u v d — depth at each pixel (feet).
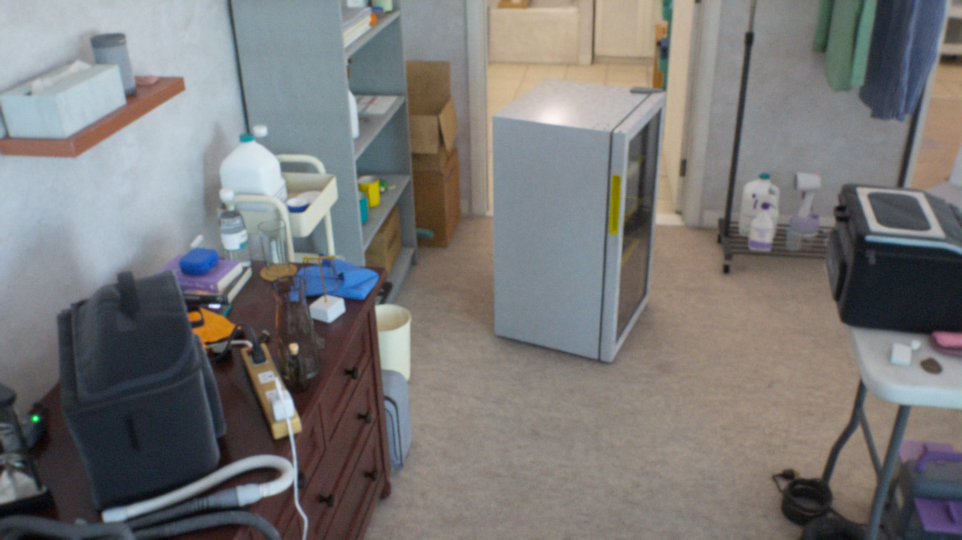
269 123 8.759
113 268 6.656
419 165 11.889
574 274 9.339
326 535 6.074
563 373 9.565
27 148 5.246
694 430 8.622
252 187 7.677
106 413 4.227
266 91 8.594
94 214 6.362
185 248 7.791
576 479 8.024
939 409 8.802
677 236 12.604
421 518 7.612
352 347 6.475
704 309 10.731
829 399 9.016
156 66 7.090
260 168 7.616
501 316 10.056
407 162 11.230
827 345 9.938
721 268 11.690
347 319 6.184
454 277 11.617
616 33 21.067
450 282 11.494
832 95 11.629
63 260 6.022
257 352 5.461
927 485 6.607
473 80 12.349
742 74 10.722
